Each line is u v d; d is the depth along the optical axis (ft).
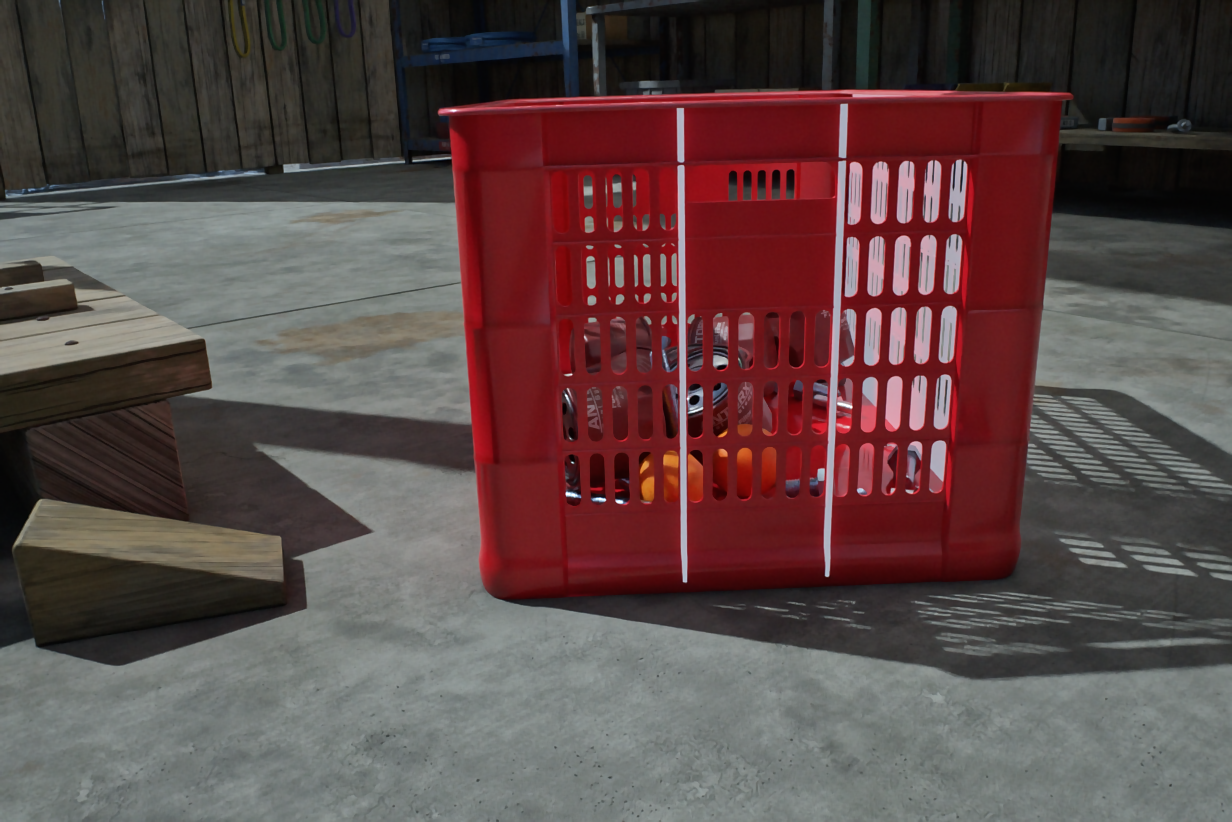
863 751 1.873
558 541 2.434
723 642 2.263
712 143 2.167
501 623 2.374
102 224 10.747
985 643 2.218
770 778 1.810
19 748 1.941
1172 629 2.238
